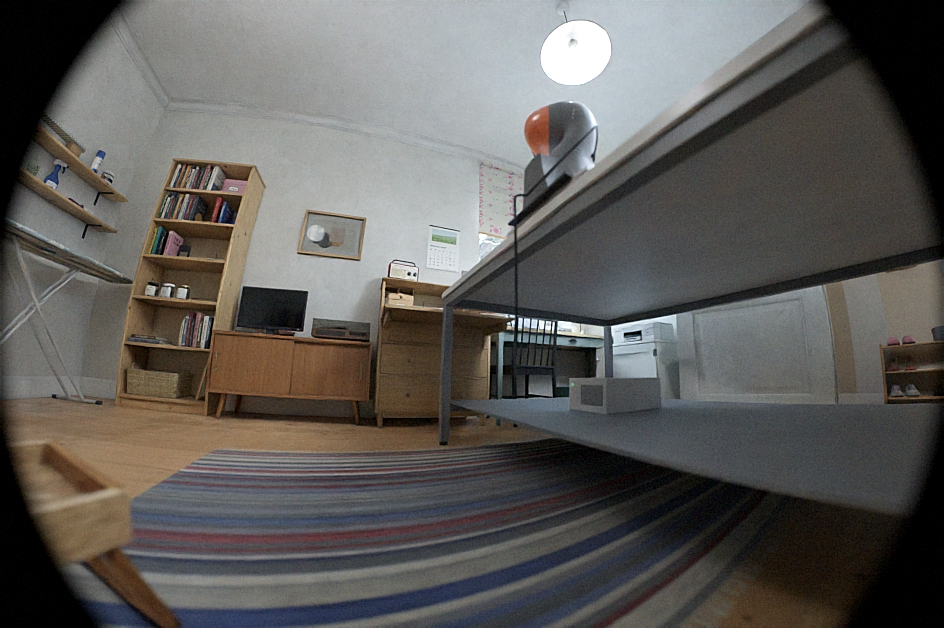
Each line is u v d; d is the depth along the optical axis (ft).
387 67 5.913
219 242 5.996
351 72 5.955
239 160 6.438
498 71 6.074
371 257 7.558
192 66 4.790
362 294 7.339
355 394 5.762
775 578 0.998
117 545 0.550
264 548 1.392
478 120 7.745
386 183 8.005
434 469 3.330
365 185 7.754
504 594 1.244
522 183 9.840
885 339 4.636
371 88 6.508
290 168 6.980
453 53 5.603
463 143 8.735
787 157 1.214
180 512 1.506
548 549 1.665
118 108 4.061
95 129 3.647
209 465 2.471
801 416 2.009
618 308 5.335
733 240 2.316
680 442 1.643
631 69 5.546
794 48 0.636
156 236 4.798
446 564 1.503
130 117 4.513
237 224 5.500
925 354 3.675
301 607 1.007
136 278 4.476
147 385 4.405
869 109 0.724
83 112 3.204
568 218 2.063
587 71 4.468
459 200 8.840
